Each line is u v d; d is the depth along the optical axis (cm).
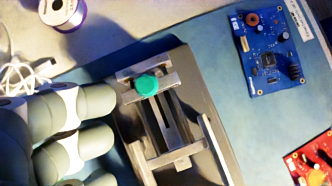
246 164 29.5
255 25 30.5
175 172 28.6
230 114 30.1
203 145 25.8
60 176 15.3
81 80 31.5
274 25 30.6
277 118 29.8
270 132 29.7
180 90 29.4
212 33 31.1
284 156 29.3
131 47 31.5
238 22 30.9
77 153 16.9
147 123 26.4
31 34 32.7
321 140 29.1
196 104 29.2
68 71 31.9
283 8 30.9
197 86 29.3
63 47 32.2
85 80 31.5
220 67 30.7
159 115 27.9
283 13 30.7
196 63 29.6
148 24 31.8
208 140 25.5
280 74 30.1
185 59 29.7
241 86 30.4
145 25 31.8
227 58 30.7
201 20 31.3
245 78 30.4
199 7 31.7
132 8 32.1
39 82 32.0
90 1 32.6
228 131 30.0
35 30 32.7
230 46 30.8
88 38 32.1
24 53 32.5
